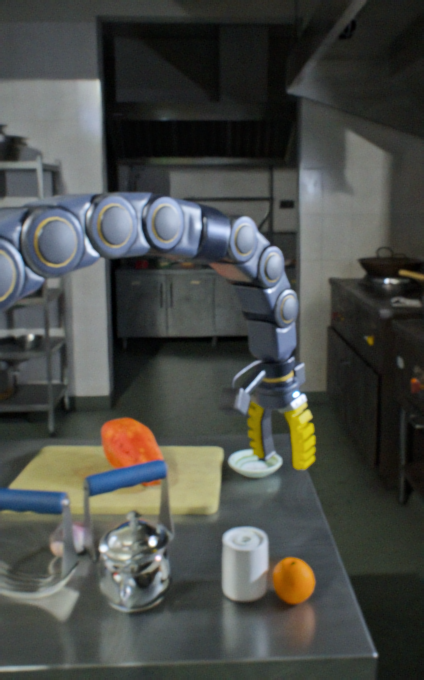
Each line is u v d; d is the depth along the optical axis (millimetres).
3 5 3992
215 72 6464
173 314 6095
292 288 6110
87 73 4072
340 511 2940
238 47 5979
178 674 700
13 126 4098
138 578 768
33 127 4104
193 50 6424
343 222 4279
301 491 1104
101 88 4161
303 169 4217
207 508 1023
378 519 2865
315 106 4163
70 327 4298
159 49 6408
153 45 6400
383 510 2947
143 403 4517
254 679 705
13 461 1238
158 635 741
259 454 765
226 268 647
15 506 802
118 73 6424
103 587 781
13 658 705
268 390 713
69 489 1085
